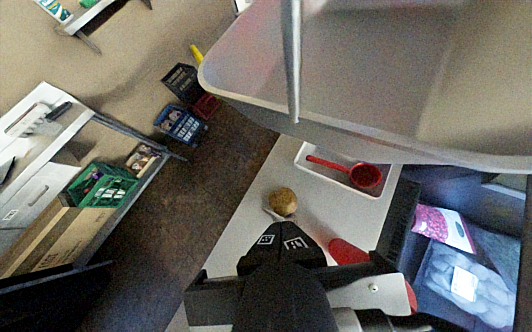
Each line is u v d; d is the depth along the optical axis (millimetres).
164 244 1336
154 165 1399
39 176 792
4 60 827
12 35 817
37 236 958
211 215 1326
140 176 1383
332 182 332
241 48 164
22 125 863
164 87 1573
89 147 1270
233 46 156
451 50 147
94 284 1238
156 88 1514
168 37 1422
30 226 1018
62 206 1010
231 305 84
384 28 189
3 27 790
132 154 1578
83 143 1229
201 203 1403
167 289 1174
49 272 1153
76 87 1078
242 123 1672
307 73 194
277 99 190
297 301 56
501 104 85
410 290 131
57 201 1047
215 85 140
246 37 165
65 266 1247
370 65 172
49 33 906
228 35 148
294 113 81
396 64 163
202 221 1326
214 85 138
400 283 72
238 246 343
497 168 52
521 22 98
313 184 354
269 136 1501
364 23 203
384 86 156
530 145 62
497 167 52
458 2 166
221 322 85
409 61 160
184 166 1648
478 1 148
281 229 161
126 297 1237
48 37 908
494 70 99
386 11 201
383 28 190
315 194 344
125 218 1577
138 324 1129
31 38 865
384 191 309
